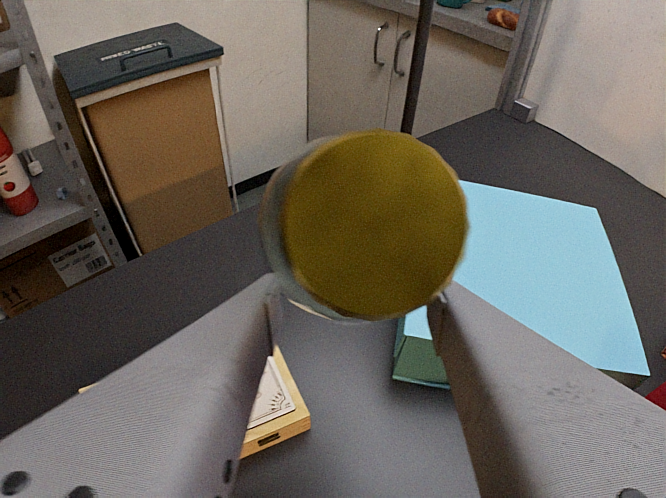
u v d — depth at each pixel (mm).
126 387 71
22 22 571
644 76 539
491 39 873
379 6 1098
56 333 375
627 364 282
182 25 1093
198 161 1155
